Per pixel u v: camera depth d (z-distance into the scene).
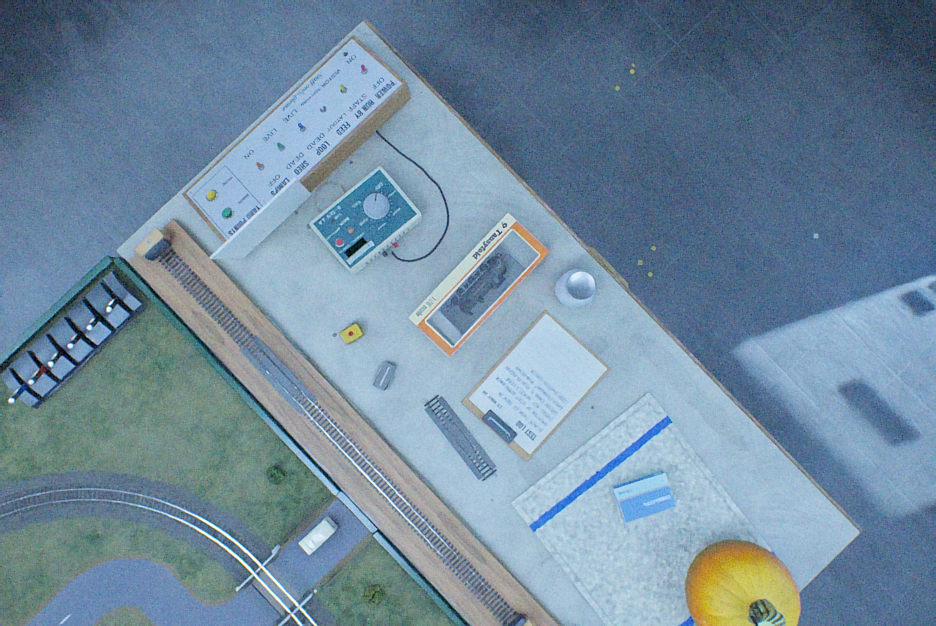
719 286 2.099
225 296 1.237
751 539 1.235
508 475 1.243
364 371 1.250
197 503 1.240
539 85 2.122
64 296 1.243
